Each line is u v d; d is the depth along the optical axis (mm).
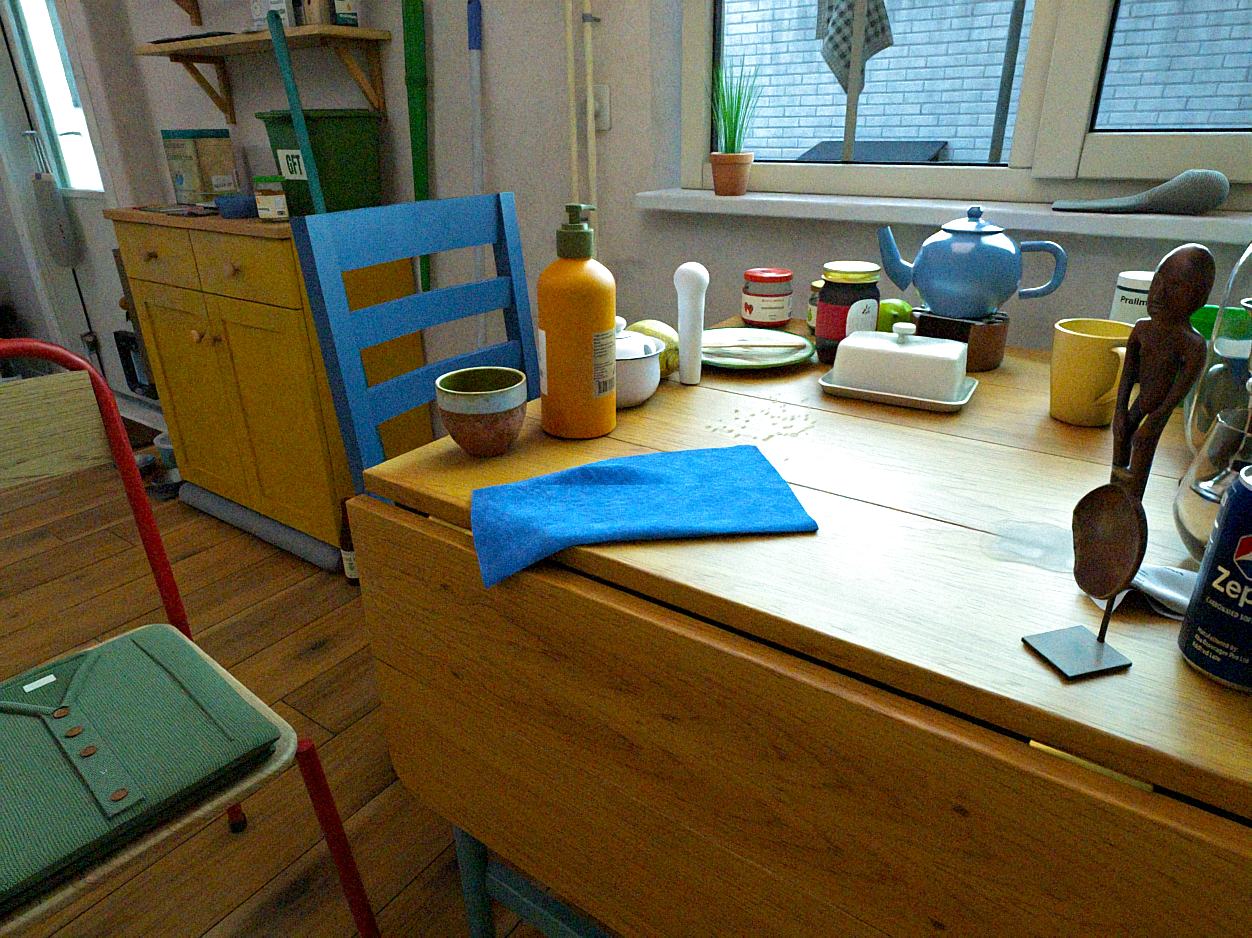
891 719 469
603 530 617
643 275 1594
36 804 711
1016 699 446
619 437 824
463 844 938
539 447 802
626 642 582
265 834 1270
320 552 1991
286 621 1814
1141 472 425
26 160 3021
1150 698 446
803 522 631
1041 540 611
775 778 541
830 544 611
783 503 669
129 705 831
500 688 699
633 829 655
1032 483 707
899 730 469
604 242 1622
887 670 487
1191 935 407
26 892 656
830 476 727
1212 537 449
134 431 2930
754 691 525
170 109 2375
